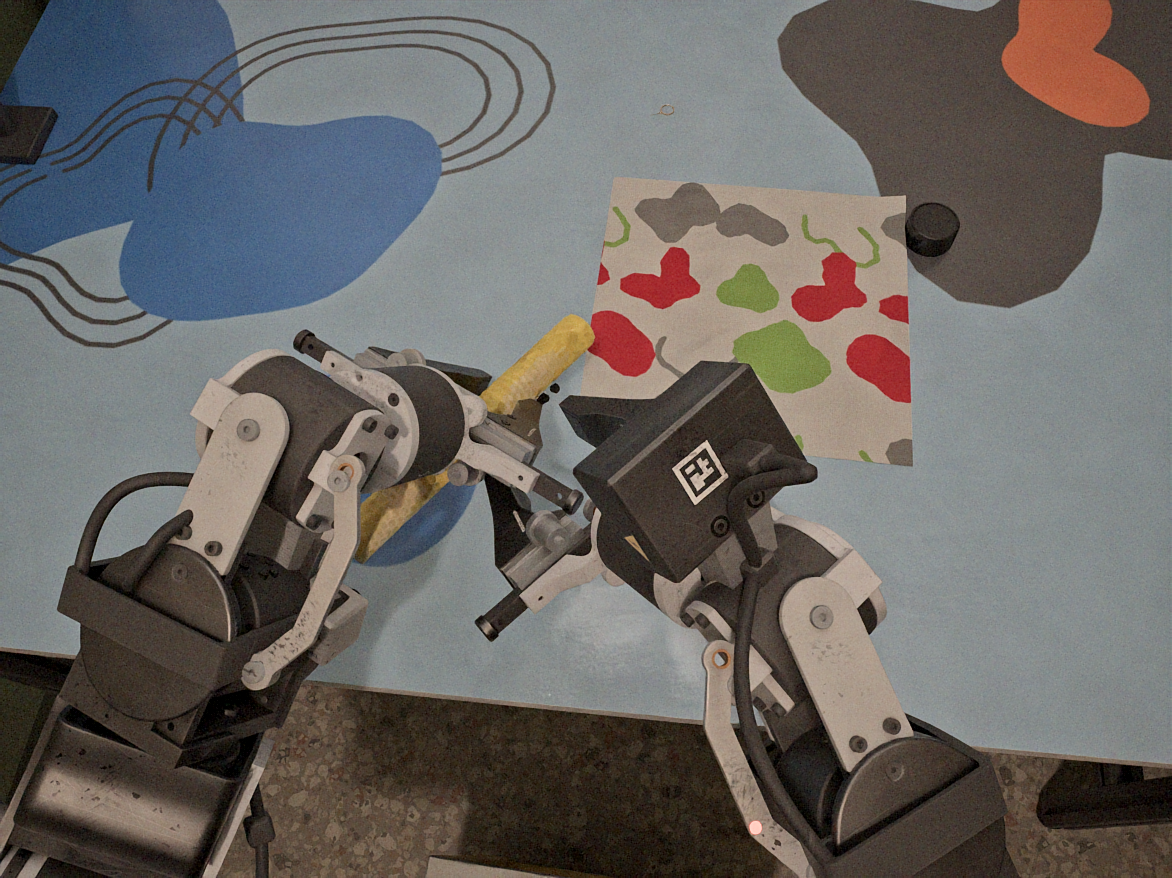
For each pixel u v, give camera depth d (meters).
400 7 0.846
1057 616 0.572
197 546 0.321
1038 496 0.608
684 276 0.697
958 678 0.558
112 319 0.704
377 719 1.343
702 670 0.567
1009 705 0.550
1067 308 0.672
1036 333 0.663
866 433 0.633
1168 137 0.740
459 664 0.575
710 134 0.760
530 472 0.434
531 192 0.741
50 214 0.754
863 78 0.782
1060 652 0.562
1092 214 0.708
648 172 0.745
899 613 0.578
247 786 0.347
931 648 0.567
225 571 0.318
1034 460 0.620
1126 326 0.663
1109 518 0.599
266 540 0.374
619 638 0.578
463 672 0.573
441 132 0.774
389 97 0.795
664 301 0.688
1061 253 0.693
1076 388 0.642
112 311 0.707
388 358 0.457
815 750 0.343
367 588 0.600
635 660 0.572
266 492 0.335
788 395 0.648
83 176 0.771
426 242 0.723
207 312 0.703
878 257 0.697
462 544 0.610
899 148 0.746
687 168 0.745
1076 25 0.800
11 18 1.086
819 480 0.620
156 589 0.318
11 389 0.680
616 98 0.783
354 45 0.826
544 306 0.692
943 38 0.799
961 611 0.576
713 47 0.805
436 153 0.764
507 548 0.424
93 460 0.650
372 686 0.571
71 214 0.752
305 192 0.751
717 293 0.689
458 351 0.677
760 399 0.302
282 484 0.329
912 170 0.735
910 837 0.290
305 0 0.856
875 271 0.692
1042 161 0.734
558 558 0.416
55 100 0.813
